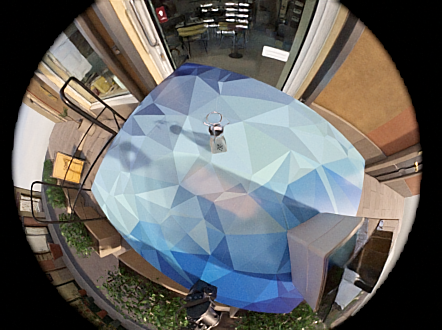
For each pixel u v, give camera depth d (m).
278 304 0.227
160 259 0.333
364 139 0.497
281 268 0.292
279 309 0.212
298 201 0.352
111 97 1.127
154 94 0.522
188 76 0.533
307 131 0.410
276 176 0.380
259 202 0.365
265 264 0.306
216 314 0.152
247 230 0.346
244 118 0.440
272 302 0.238
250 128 0.428
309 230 0.259
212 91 0.487
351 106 0.385
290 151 0.396
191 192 0.389
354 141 0.607
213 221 0.362
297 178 0.371
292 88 0.622
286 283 0.265
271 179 0.379
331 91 0.404
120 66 0.504
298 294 0.229
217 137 0.306
